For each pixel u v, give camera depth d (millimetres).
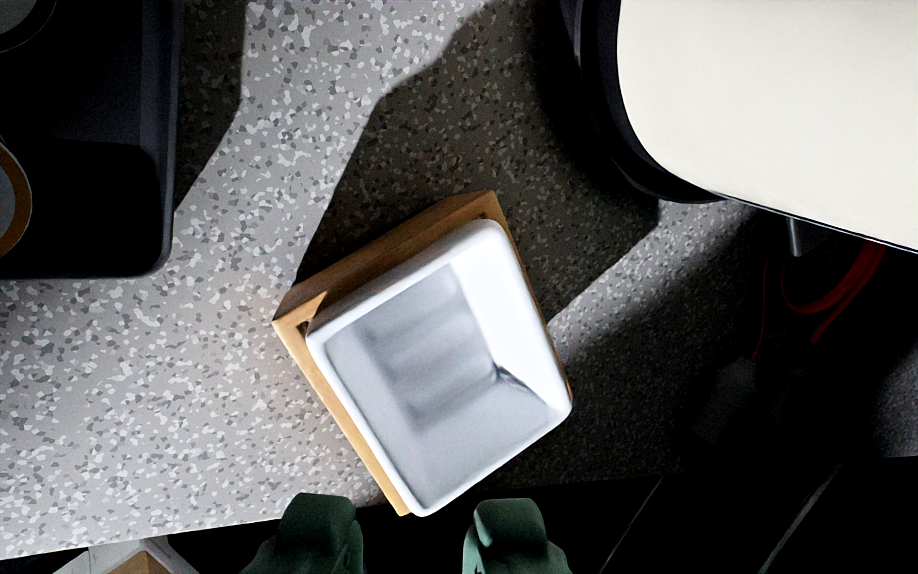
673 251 412
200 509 349
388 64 301
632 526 1640
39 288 280
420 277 289
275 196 303
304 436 357
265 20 275
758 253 442
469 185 339
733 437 505
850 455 573
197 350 316
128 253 280
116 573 357
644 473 481
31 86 250
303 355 296
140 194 277
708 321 448
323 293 288
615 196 379
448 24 305
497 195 348
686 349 450
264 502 363
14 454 302
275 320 285
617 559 1692
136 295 296
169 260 295
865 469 2476
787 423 486
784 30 240
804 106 242
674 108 290
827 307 469
